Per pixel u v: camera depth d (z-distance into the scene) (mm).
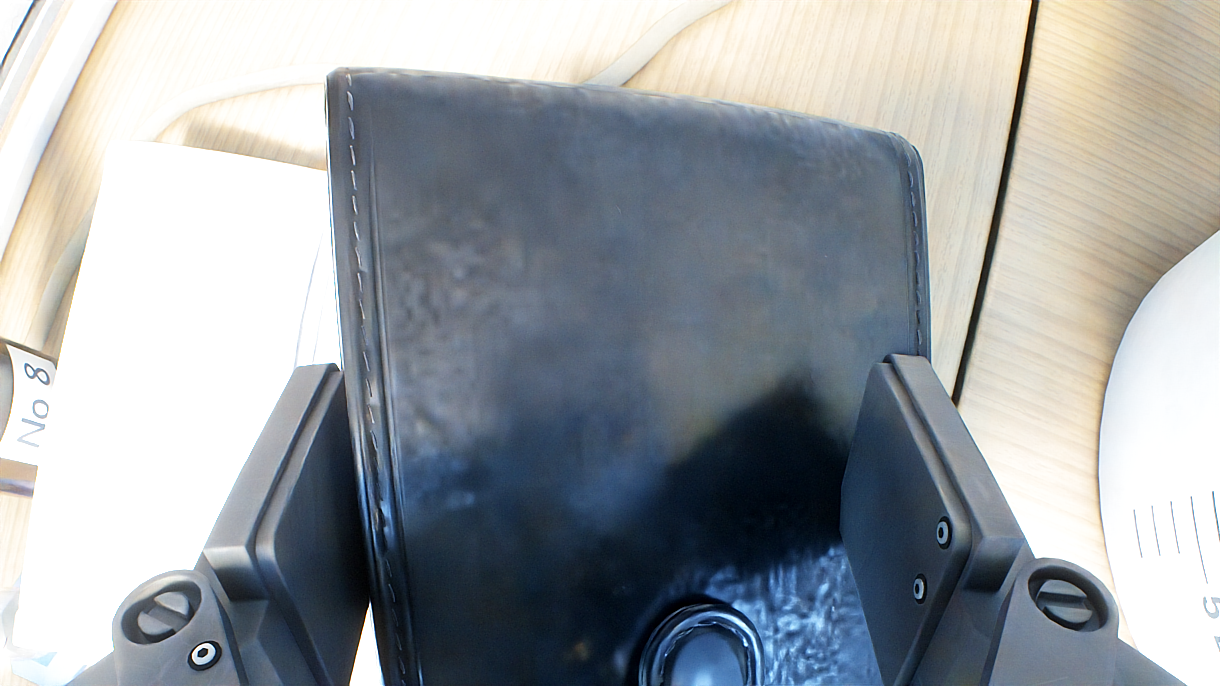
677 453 105
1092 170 302
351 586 102
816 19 305
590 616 108
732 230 98
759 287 102
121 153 253
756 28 308
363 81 78
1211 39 284
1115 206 302
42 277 345
